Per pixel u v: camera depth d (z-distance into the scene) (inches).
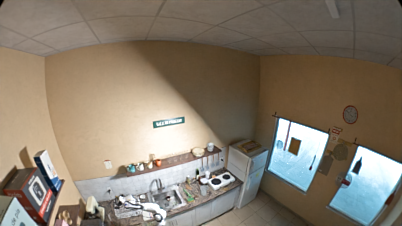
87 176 57.77
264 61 99.20
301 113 78.93
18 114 16.74
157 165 72.54
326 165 61.04
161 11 31.32
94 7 19.05
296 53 70.05
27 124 22.10
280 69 87.87
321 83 61.62
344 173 47.49
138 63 60.61
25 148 19.19
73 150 51.29
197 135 89.66
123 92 60.68
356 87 40.10
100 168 61.75
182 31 51.68
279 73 89.50
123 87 60.04
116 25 34.03
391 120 19.58
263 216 89.93
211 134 95.33
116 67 55.47
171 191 84.94
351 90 43.57
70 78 43.66
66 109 45.78
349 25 16.05
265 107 107.82
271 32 44.77
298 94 78.84
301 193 79.29
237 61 90.77
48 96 38.01
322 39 34.81
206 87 83.87
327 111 60.84
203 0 26.61
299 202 79.95
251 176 91.84
